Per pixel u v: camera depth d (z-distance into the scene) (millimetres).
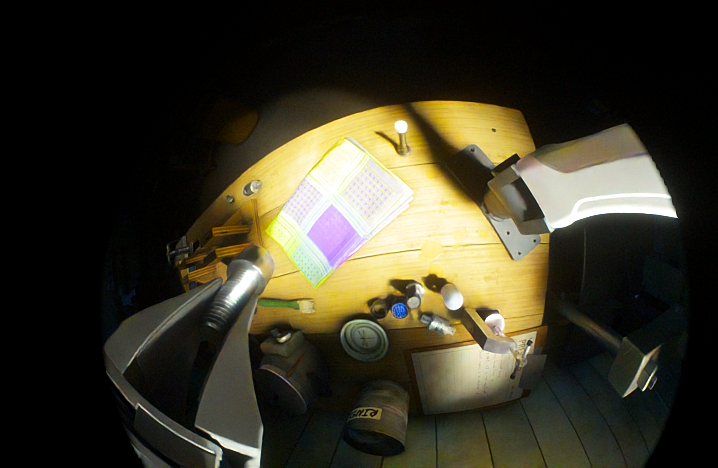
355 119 193
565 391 361
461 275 279
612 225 236
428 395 382
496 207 190
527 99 454
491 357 324
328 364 383
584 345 271
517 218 135
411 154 215
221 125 415
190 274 236
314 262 288
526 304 280
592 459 123
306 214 257
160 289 605
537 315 284
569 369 429
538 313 282
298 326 362
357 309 327
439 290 294
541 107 448
